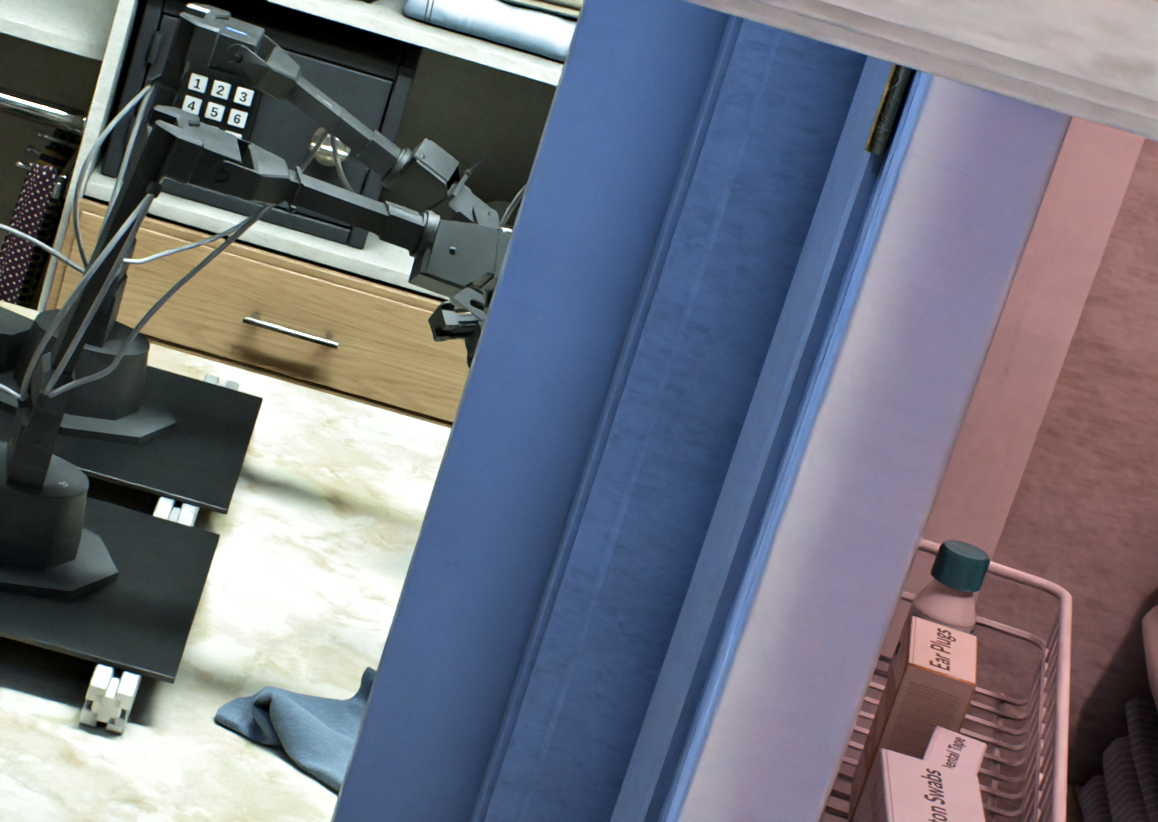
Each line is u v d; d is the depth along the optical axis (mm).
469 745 2060
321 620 3394
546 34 4321
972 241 824
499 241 3164
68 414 3572
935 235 825
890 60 688
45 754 2929
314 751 3060
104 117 4335
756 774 869
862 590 851
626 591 1970
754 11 685
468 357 3510
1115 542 1969
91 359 3560
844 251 1748
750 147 1889
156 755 2991
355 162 4388
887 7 635
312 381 4405
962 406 835
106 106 4318
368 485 3804
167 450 3584
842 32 686
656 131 1942
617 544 1961
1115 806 1869
